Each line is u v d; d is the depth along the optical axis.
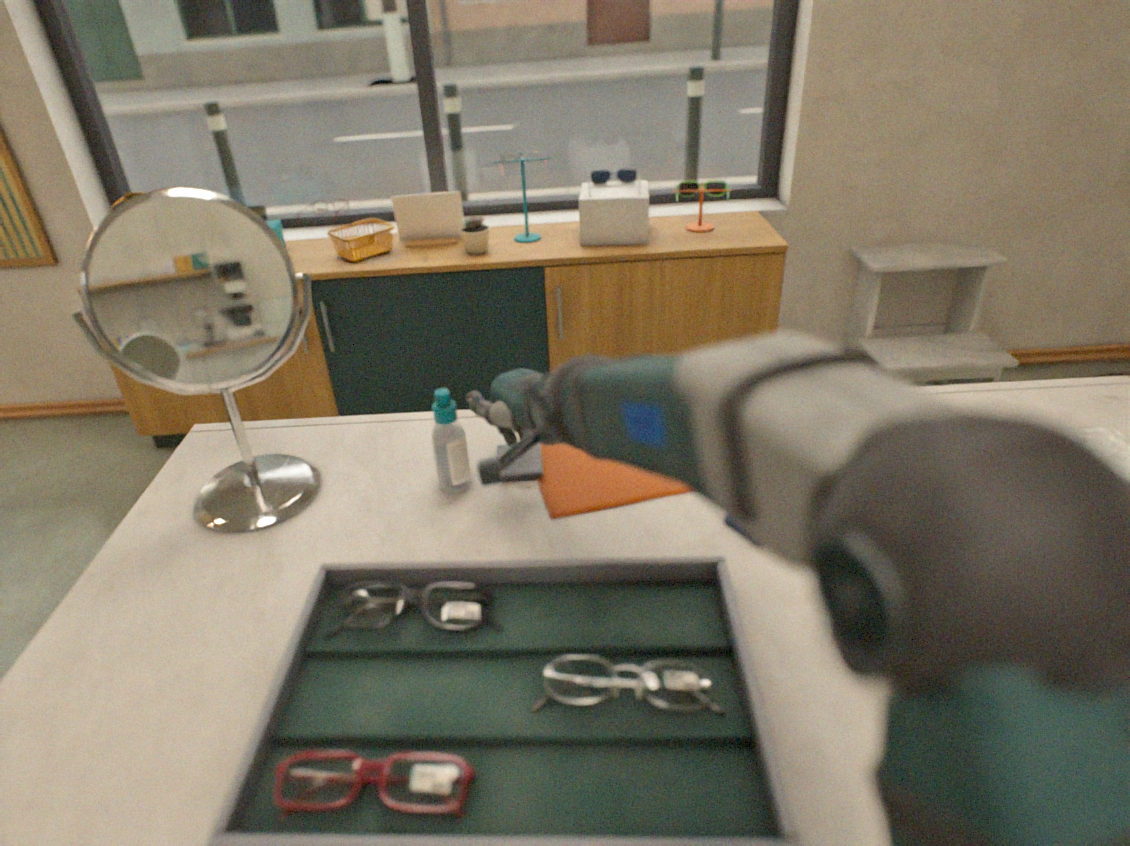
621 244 2.176
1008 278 2.504
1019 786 0.196
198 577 0.700
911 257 2.274
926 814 0.227
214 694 0.582
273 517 0.761
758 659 0.577
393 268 2.140
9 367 2.718
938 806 0.224
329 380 2.343
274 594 0.674
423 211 2.267
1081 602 0.192
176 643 0.630
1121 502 0.199
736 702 0.538
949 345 2.297
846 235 2.430
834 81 2.183
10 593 1.974
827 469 0.249
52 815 0.504
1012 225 2.407
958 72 2.168
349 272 2.147
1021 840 0.198
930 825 0.226
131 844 0.483
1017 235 2.425
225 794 0.508
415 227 2.302
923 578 0.205
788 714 0.533
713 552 0.684
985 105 2.215
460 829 0.471
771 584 0.645
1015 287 2.520
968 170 2.316
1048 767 0.194
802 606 0.621
